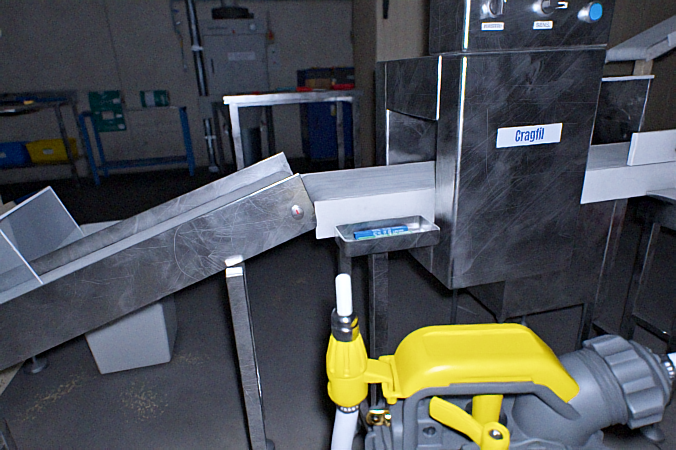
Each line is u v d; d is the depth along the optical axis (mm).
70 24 4264
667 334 1249
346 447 486
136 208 3490
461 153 658
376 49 2568
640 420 426
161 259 687
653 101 3194
